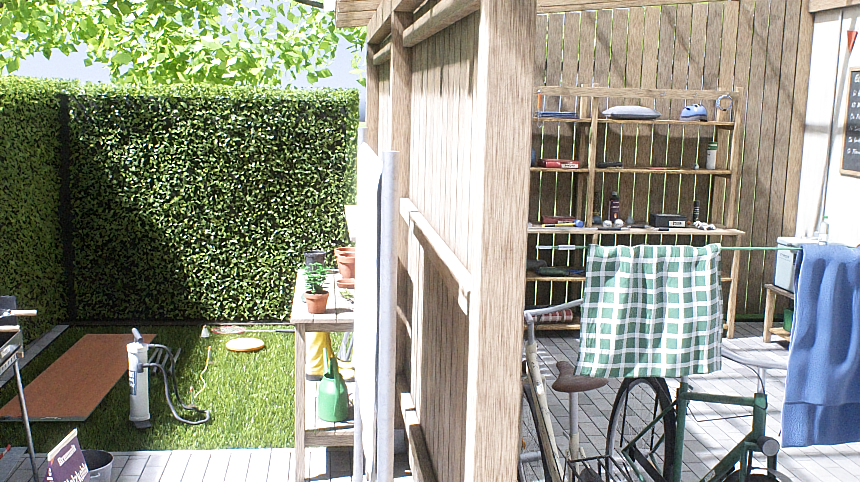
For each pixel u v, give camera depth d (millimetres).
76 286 7040
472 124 2561
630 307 1958
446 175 3099
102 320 7174
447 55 3089
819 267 1995
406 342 4548
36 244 6615
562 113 6893
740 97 6960
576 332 7176
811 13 7305
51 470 3430
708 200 7457
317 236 7202
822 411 2079
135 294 7171
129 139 6929
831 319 2006
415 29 3722
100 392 5429
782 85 7374
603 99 7222
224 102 7017
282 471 4388
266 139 7098
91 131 6938
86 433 4836
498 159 1838
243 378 5858
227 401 5413
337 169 7198
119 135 6966
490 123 1825
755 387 5885
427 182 3674
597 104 6841
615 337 1956
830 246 1999
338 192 7227
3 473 3699
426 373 3652
